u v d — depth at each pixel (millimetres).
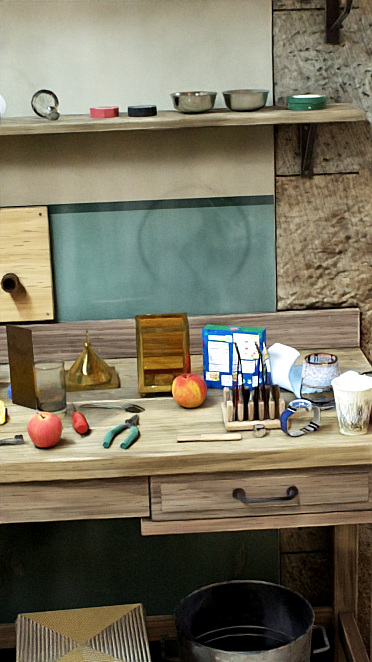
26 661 2364
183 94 2473
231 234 2608
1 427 2262
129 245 2604
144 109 2395
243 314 2647
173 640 2893
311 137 2456
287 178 2580
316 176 2583
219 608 2656
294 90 2525
